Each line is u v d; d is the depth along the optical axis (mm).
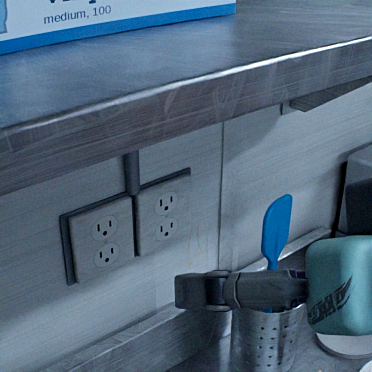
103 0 417
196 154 777
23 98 312
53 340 736
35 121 286
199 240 846
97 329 780
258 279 234
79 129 303
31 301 690
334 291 193
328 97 799
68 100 308
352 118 989
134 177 700
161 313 823
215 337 904
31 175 294
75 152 306
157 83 331
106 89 323
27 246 657
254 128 832
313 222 1029
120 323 805
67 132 298
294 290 219
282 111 850
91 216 684
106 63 367
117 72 350
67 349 758
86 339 774
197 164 785
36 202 644
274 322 784
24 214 639
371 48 447
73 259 698
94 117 306
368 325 186
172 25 457
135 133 327
